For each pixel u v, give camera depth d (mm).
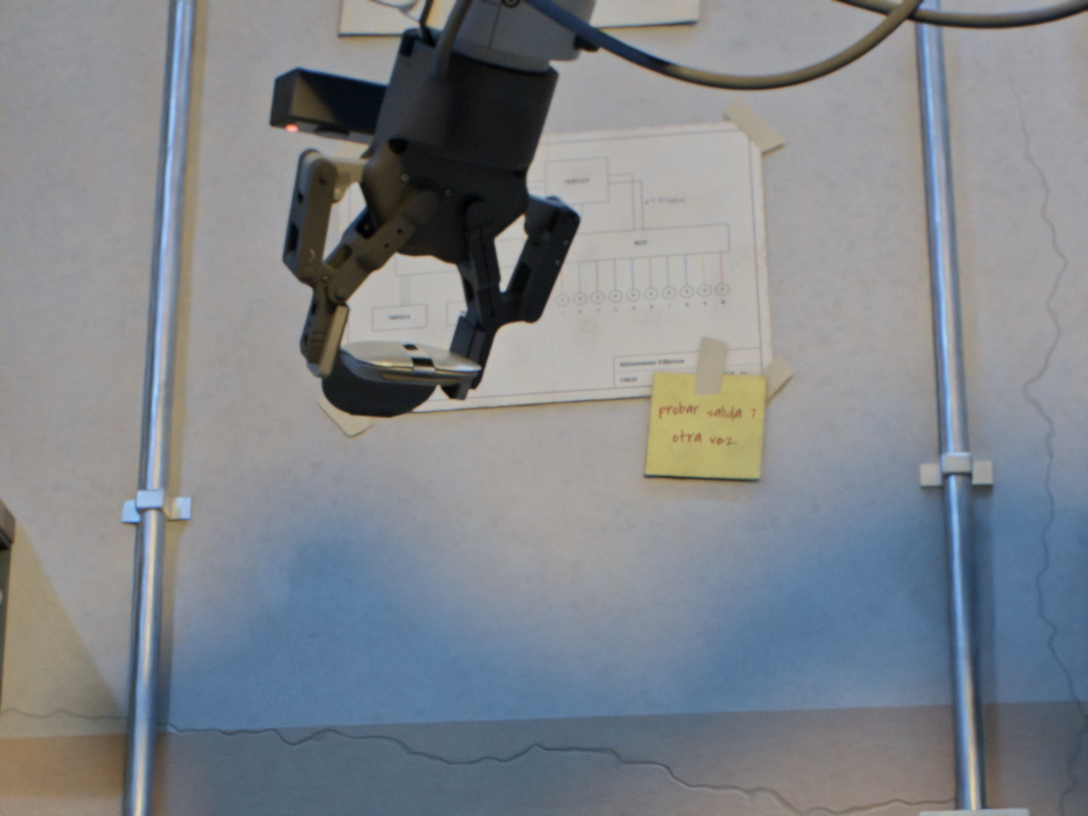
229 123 2040
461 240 1331
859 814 1831
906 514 1885
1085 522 1867
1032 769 1824
